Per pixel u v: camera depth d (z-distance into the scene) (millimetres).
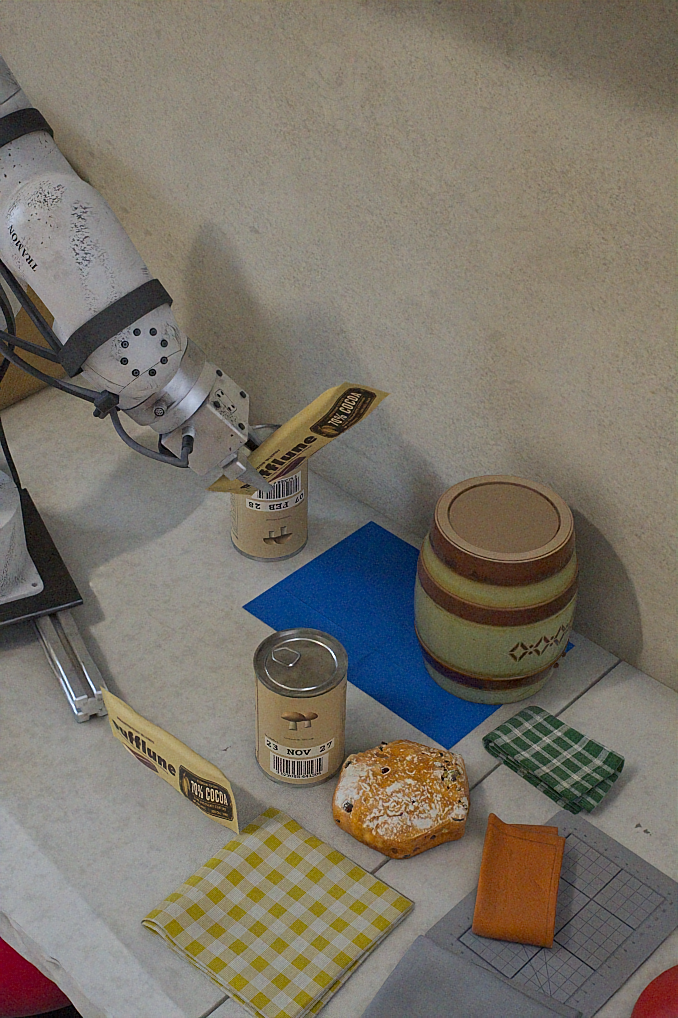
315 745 1254
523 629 1290
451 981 1137
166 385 1188
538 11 1150
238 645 1413
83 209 1092
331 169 1386
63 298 1100
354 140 1349
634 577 1351
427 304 1378
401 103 1290
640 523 1316
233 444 1222
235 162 1476
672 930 1178
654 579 1334
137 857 1226
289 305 1517
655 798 1282
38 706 1349
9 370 1662
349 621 1439
